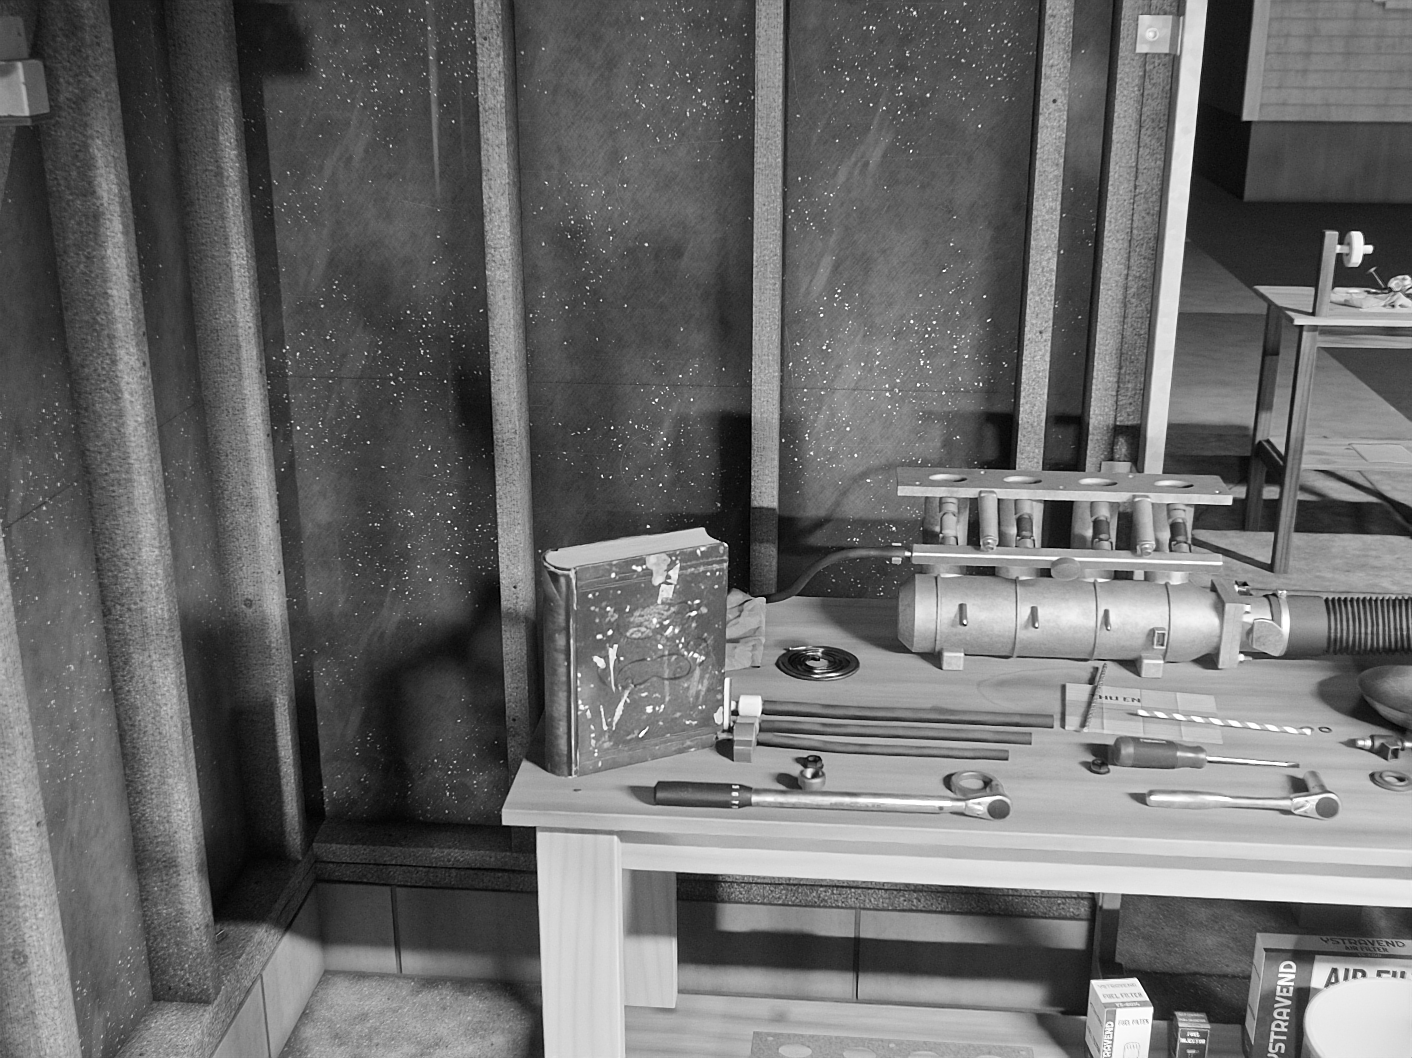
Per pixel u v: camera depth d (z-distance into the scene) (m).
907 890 2.740
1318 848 1.650
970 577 2.078
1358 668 2.070
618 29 2.405
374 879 2.826
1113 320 2.390
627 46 2.412
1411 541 5.088
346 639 2.775
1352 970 2.266
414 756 2.837
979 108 2.395
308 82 2.473
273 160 2.517
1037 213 2.348
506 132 2.382
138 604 2.167
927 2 2.353
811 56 2.391
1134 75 2.275
